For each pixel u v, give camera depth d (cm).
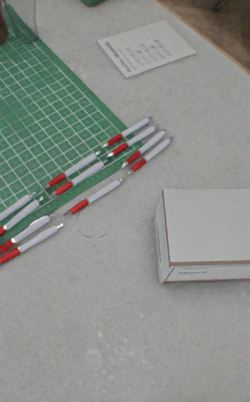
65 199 64.8
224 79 83.4
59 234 61.8
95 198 64.7
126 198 66.2
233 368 53.4
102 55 84.2
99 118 74.4
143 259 60.8
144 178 68.6
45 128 72.1
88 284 58.1
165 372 52.6
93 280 58.5
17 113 73.4
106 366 52.4
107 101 77.2
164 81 81.5
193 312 57.1
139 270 59.8
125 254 61.0
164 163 70.6
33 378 50.8
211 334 55.7
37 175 66.7
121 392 50.8
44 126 72.3
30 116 73.3
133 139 70.9
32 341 53.2
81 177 65.9
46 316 55.2
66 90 77.5
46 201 64.3
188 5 239.1
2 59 80.7
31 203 62.5
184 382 52.1
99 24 89.7
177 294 58.4
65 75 79.6
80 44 85.5
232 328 56.3
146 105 77.5
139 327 55.4
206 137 74.5
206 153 72.5
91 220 63.6
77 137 71.6
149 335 55.0
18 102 74.9
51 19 89.4
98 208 64.8
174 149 72.4
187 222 52.6
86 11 91.9
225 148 73.5
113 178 68.0
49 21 88.9
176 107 77.9
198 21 231.2
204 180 69.4
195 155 72.1
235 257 50.5
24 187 65.3
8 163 67.5
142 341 54.5
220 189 55.7
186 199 54.4
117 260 60.4
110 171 68.3
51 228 60.9
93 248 61.1
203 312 57.3
